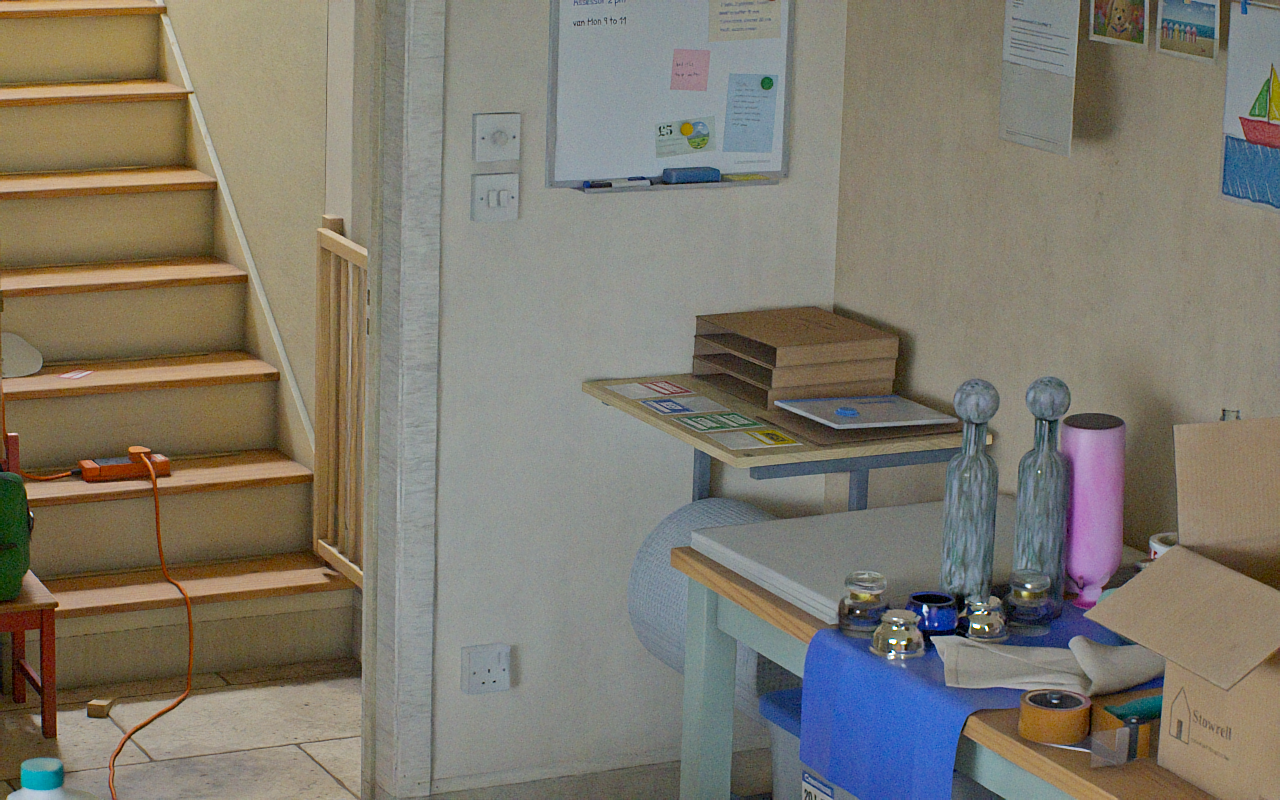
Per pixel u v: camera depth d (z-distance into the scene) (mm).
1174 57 4960
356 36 6715
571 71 5622
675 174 5707
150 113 7673
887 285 5811
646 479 5893
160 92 7652
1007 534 5137
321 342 6846
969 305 5563
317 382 6873
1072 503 4776
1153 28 5004
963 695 4393
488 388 5699
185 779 6185
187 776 6203
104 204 7436
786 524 5153
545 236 5683
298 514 7106
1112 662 4484
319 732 6492
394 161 5555
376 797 5870
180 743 6391
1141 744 4158
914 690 4445
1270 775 3916
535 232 5672
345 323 6718
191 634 6748
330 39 6838
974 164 5513
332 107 6856
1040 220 5340
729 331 5816
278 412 7258
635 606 5784
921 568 4923
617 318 5788
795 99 5858
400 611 5706
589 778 5963
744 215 5863
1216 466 4106
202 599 6774
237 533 7047
